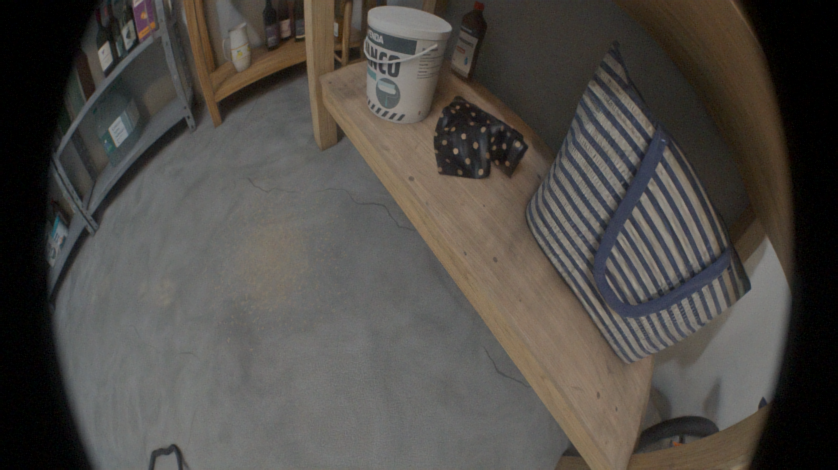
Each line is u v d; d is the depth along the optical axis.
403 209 0.486
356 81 0.563
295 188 0.657
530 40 0.550
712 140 0.193
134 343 0.262
